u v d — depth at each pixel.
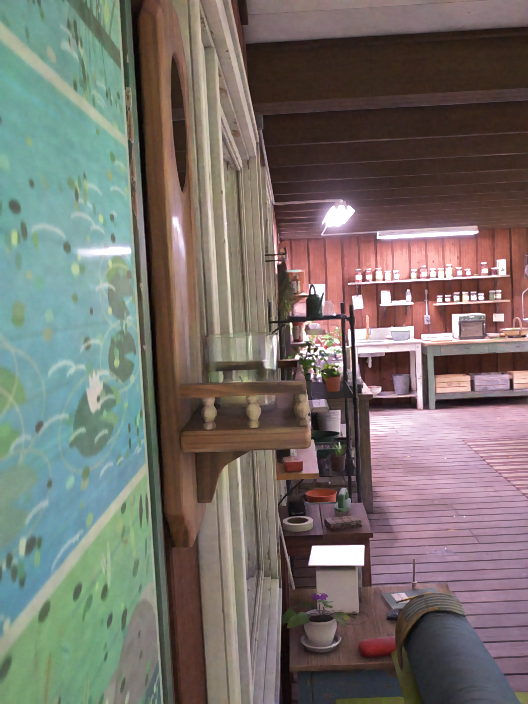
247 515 1.978
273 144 3.496
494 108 3.453
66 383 0.295
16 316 0.245
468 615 3.740
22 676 0.235
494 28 2.441
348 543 2.775
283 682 2.816
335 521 2.832
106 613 0.338
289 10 2.199
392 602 2.553
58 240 0.293
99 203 0.361
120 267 0.399
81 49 0.340
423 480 6.317
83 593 0.304
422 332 10.276
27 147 0.262
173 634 0.616
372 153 4.082
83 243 0.329
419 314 10.257
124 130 0.425
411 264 10.205
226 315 1.248
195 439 0.553
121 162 0.414
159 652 0.456
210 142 1.226
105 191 0.374
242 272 2.270
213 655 0.764
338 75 2.494
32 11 0.274
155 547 0.452
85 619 0.305
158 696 0.446
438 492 5.935
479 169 4.668
